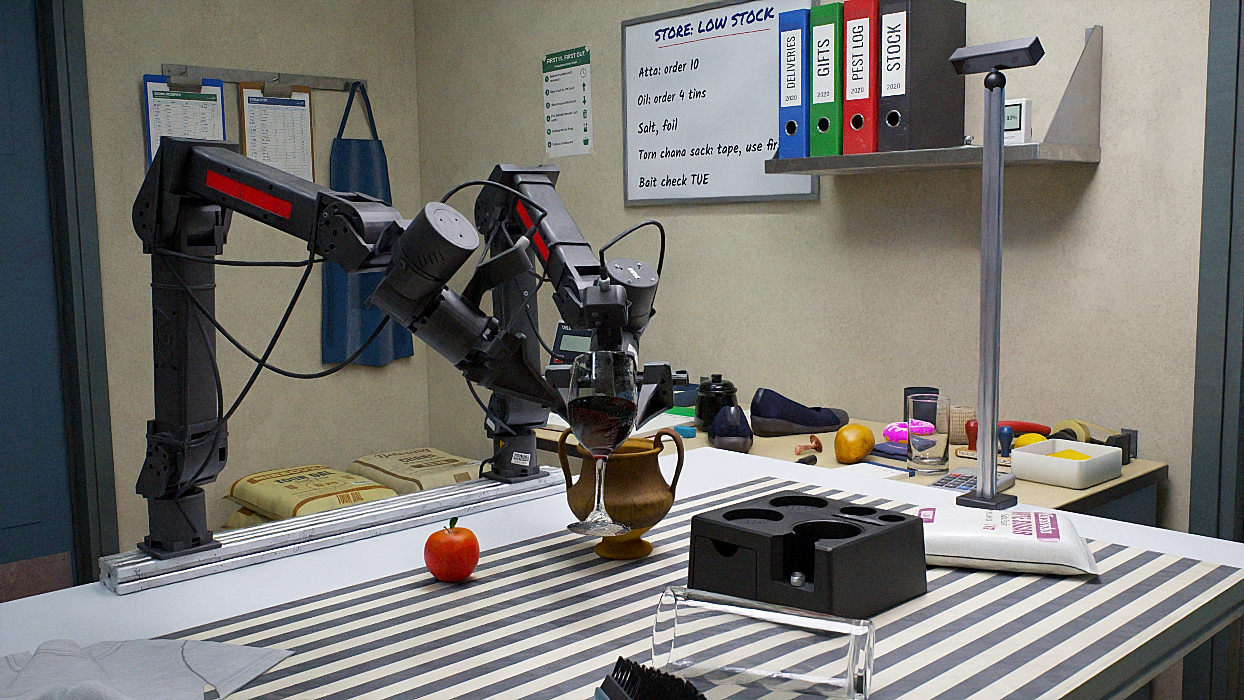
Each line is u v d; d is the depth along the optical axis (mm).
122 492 3231
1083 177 2156
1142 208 2080
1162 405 2085
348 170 3608
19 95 3072
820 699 925
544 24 3278
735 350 2846
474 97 3559
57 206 3130
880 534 1122
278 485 3198
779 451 2225
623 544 1318
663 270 3009
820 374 2657
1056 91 2180
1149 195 2069
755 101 2712
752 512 1222
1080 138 2072
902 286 2471
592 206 3195
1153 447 2104
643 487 1289
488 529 1455
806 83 2330
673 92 2908
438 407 3866
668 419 2518
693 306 2940
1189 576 1220
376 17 3671
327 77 3561
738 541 1149
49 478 3193
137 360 3233
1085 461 1871
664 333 3027
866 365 2559
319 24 3539
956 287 2375
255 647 1055
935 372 2430
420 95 3779
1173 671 2113
